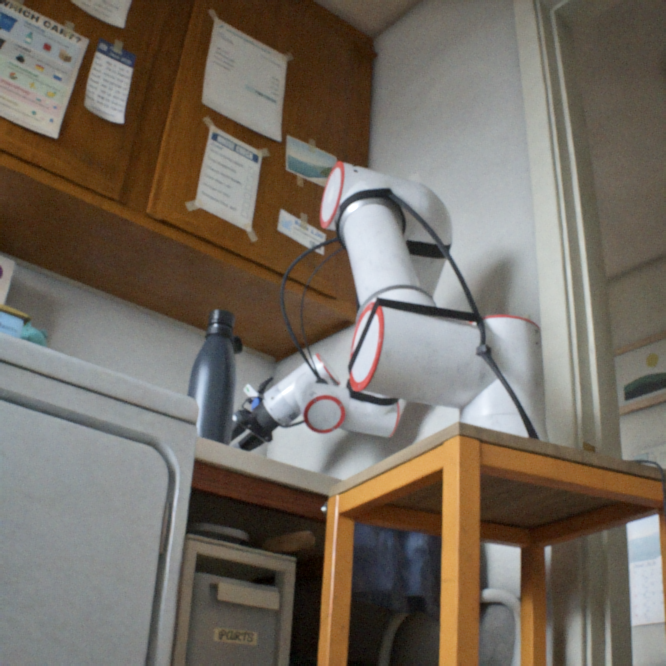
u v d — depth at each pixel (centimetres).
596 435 131.9
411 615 146.0
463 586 77.8
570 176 155.1
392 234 124.1
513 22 179.9
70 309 180.3
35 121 146.6
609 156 268.8
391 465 95.8
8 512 80.3
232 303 188.1
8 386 84.8
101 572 84.7
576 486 90.1
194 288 182.8
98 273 179.0
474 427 85.7
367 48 222.8
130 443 92.1
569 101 164.0
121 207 156.8
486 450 85.5
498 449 86.2
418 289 110.3
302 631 168.9
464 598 77.3
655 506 96.8
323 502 125.2
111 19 166.1
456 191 176.9
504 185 164.9
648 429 301.5
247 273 173.2
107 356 182.8
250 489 117.5
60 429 87.0
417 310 104.8
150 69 170.9
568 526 112.1
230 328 139.6
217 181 172.1
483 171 171.7
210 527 113.1
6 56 147.0
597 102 245.9
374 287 113.6
